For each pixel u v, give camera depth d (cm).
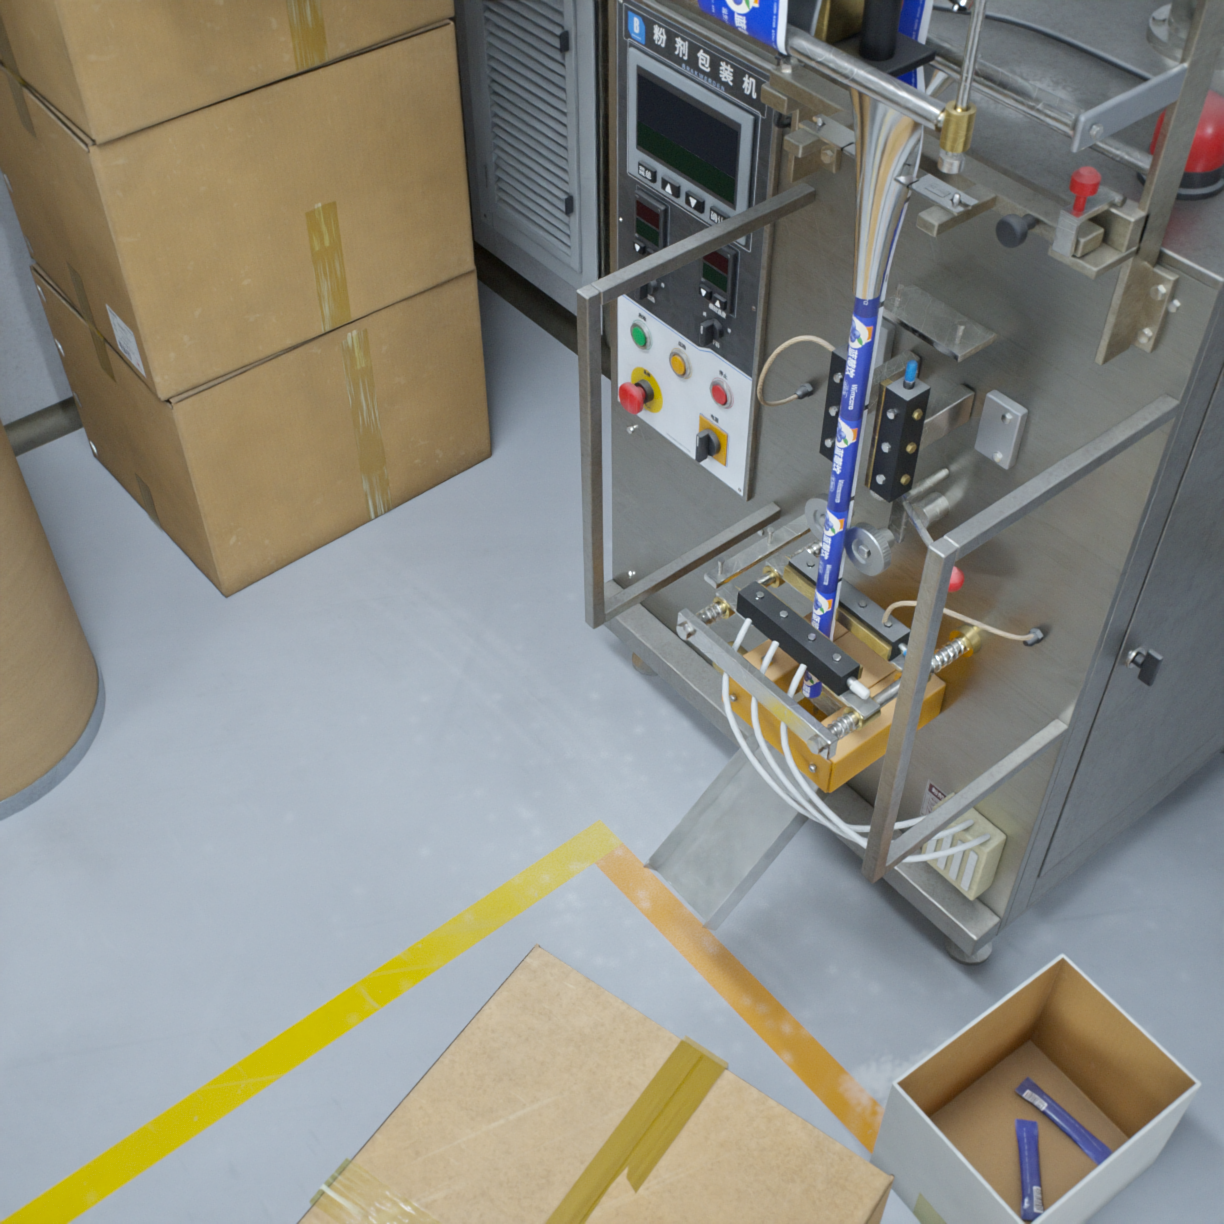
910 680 118.2
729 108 143.9
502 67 256.7
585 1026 140.6
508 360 274.6
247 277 202.5
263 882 198.2
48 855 201.4
